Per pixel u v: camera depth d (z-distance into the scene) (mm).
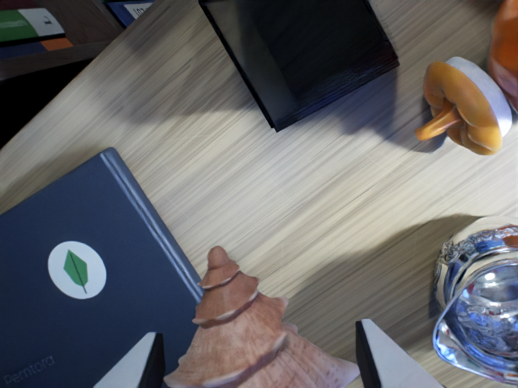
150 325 412
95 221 397
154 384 165
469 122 310
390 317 404
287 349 174
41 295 421
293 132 381
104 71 391
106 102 397
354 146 377
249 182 395
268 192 395
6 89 480
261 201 398
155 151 401
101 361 427
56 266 412
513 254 321
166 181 405
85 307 417
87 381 434
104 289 410
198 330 173
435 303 396
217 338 166
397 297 400
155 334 179
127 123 399
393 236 388
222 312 165
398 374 155
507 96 308
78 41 705
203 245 414
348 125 374
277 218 399
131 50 384
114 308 413
